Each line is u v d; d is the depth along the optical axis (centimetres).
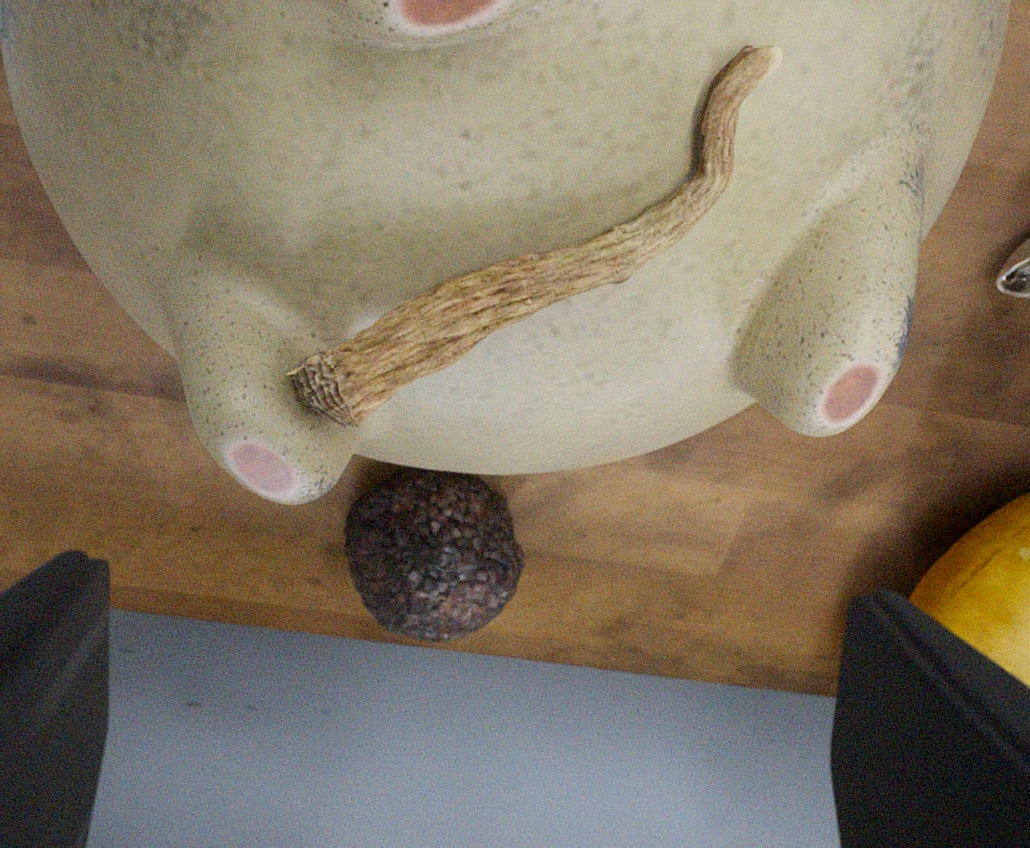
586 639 48.5
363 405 23.8
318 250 23.8
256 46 21.9
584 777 59.0
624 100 22.1
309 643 61.3
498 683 62.1
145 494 43.2
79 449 41.9
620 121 22.3
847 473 43.8
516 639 48.3
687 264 24.3
